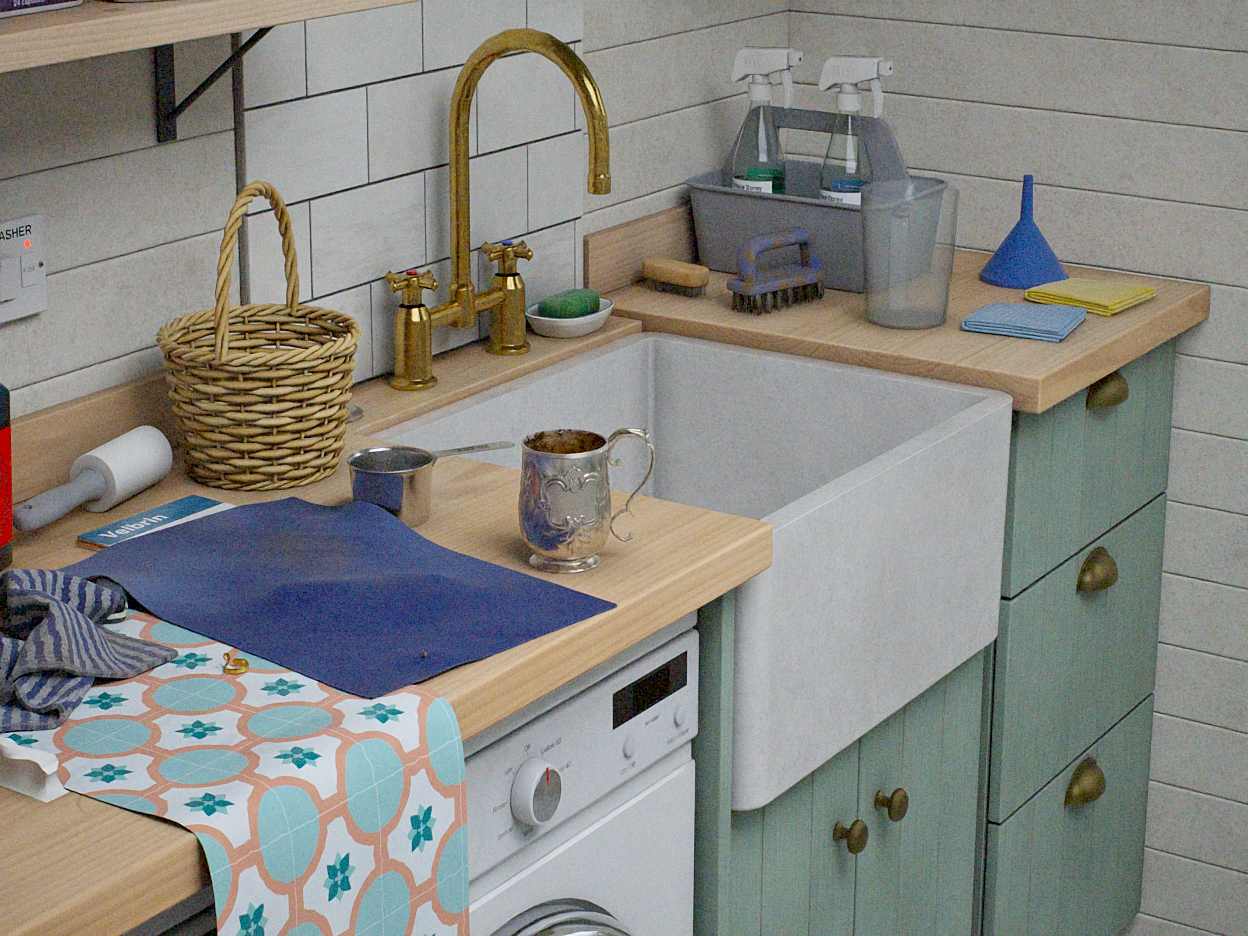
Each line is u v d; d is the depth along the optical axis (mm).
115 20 2027
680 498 3035
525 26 2916
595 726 2178
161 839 1657
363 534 2225
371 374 2767
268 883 1713
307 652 1970
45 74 2309
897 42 3379
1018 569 2891
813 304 3082
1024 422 2844
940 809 2853
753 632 2347
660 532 2259
